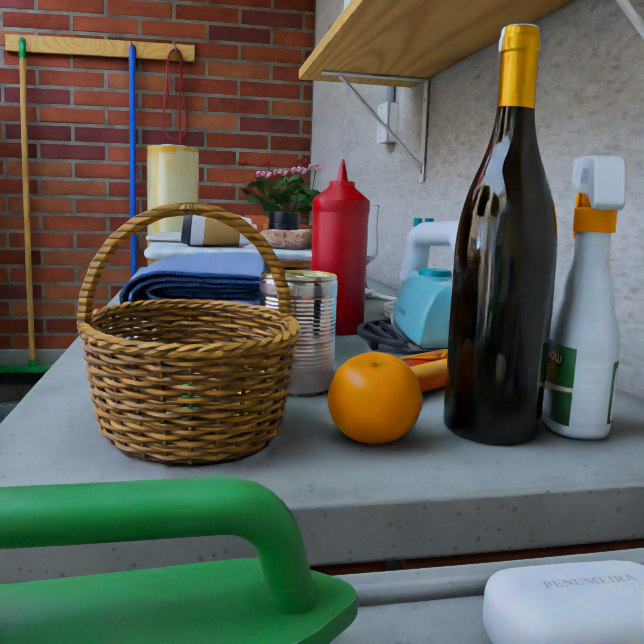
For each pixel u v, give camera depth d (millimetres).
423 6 797
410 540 399
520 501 410
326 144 2274
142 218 458
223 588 245
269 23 2475
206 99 2484
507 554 430
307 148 2588
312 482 410
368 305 1162
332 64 1150
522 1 759
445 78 1165
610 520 426
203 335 580
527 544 416
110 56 2373
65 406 541
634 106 651
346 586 250
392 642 271
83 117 2410
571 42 763
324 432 502
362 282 886
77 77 2381
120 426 429
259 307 554
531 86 463
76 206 2461
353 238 862
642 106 639
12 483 390
